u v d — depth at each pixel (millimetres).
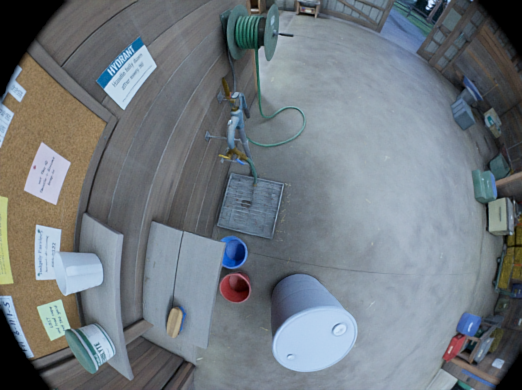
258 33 617
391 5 1266
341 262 1430
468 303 1213
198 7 339
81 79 134
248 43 680
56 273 123
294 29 2109
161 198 668
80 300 207
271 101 1721
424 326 1238
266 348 1274
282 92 1749
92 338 145
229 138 705
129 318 441
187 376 974
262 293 1383
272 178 1560
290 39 2014
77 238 236
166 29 297
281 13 2307
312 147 1619
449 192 1560
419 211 1512
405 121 1729
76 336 102
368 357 1212
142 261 570
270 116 1623
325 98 1742
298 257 1441
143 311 538
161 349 1179
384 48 2137
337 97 1751
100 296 222
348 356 1232
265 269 1422
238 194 1528
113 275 235
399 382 1037
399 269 1404
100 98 226
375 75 1886
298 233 1477
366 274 1406
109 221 379
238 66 1024
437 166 1623
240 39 650
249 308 1355
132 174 459
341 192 1542
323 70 1847
